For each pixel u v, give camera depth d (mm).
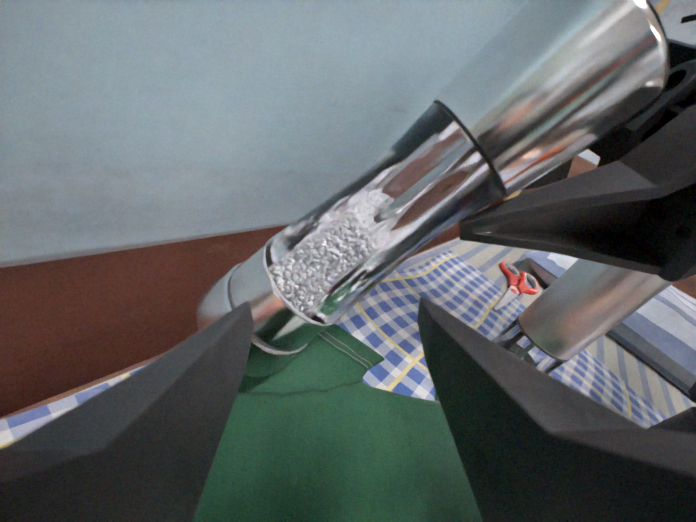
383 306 316
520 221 120
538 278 592
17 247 155
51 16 113
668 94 105
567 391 55
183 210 210
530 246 124
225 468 152
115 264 201
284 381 202
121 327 239
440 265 450
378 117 291
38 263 167
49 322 194
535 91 83
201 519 133
